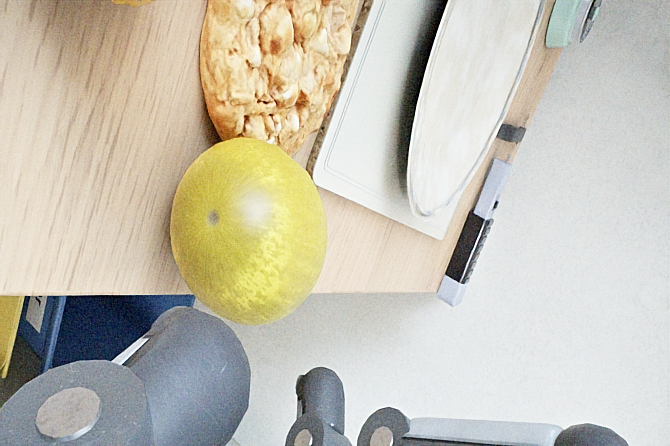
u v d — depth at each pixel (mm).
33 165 180
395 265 494
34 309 756
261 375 929
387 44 310
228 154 207
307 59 232
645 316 637
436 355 769
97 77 185
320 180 317
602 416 668
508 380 721
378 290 487
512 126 576
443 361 764
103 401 70
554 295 685
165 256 249
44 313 746
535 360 702
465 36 378
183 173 236
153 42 197
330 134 304
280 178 208
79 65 178
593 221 656
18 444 65
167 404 73
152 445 71
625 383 652
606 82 638
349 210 376
